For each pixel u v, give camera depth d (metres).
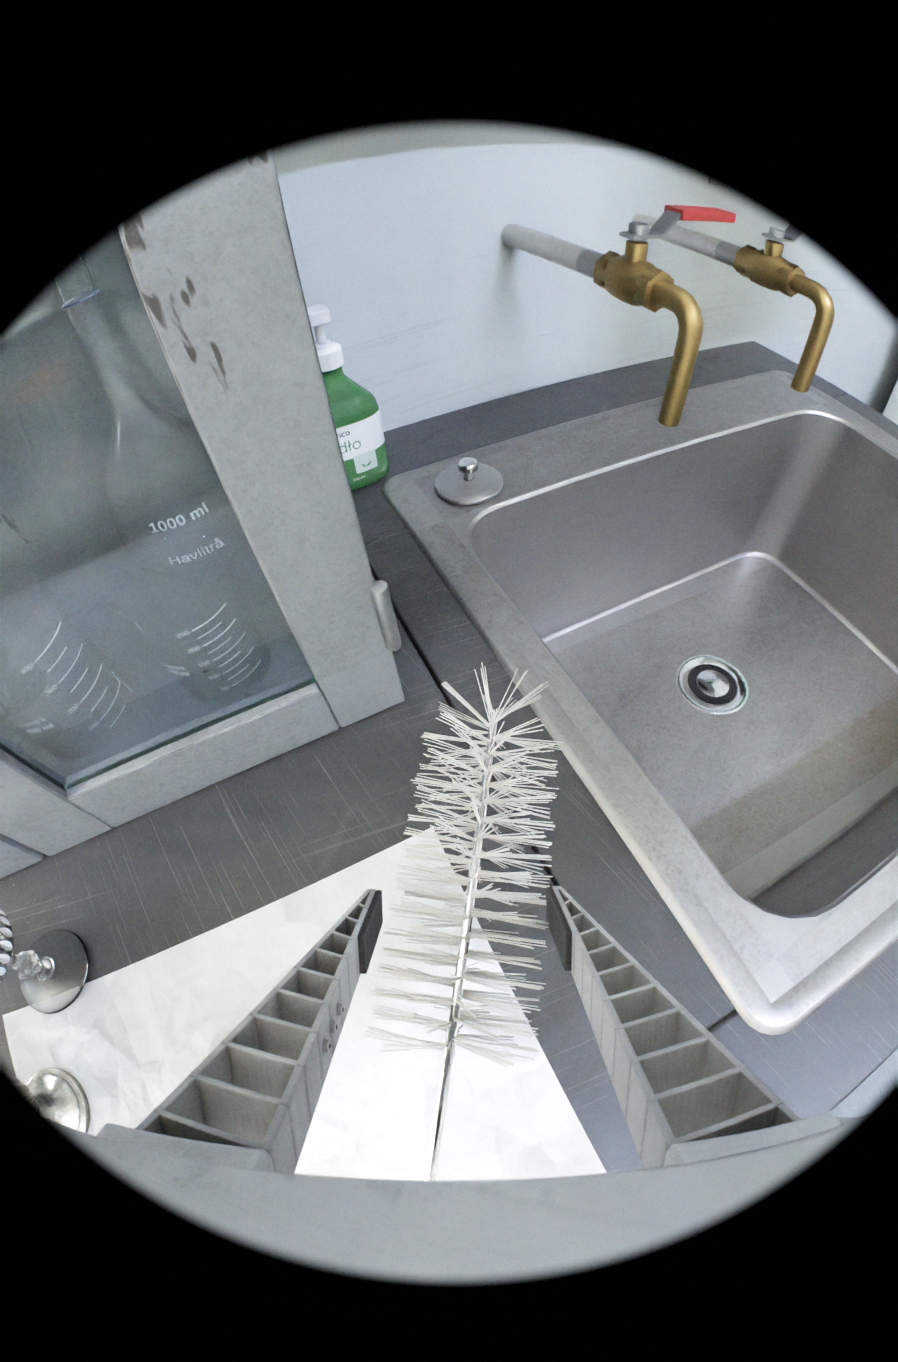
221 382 0.162
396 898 0.291
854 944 0.255
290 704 0.309
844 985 0.245
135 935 0.285
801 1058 0.230
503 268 0.485
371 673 0.321
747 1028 0.242
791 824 0.515
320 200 0.372
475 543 0.484
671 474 0.549
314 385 0.178
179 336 0.145
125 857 0.312
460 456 0.524
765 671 0.622
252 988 0.267
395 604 0.419
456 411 0.586
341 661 0.300
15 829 0.276
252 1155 0.064
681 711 0.598
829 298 0.357
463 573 0.430
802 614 0.670
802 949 0.257
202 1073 0.084
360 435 0.463
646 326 0.607
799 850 0.499
